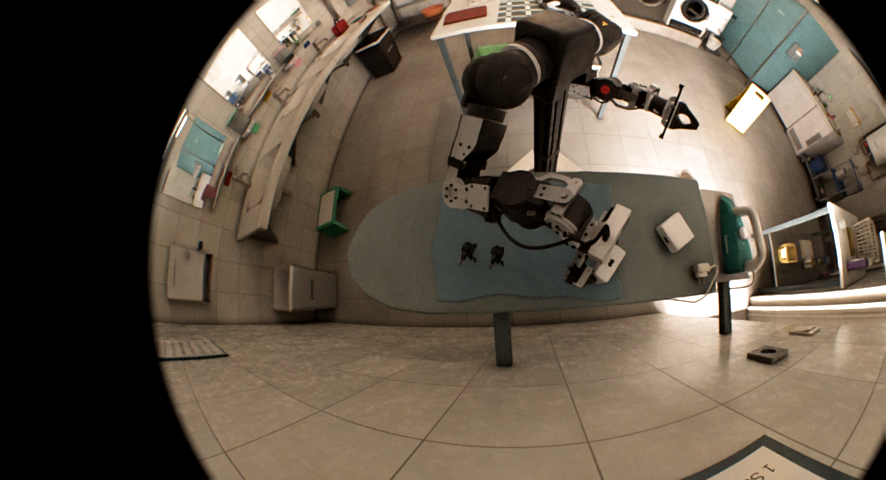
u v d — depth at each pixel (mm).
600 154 1554
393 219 556
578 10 707
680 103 410
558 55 282
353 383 347
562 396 354
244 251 678
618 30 298
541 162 731
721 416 190
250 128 472
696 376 333
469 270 538
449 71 1036
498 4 783
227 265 524
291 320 1104
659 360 471
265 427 102
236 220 583
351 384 340
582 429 243
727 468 101
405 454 175
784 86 1296
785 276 1225
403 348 729
